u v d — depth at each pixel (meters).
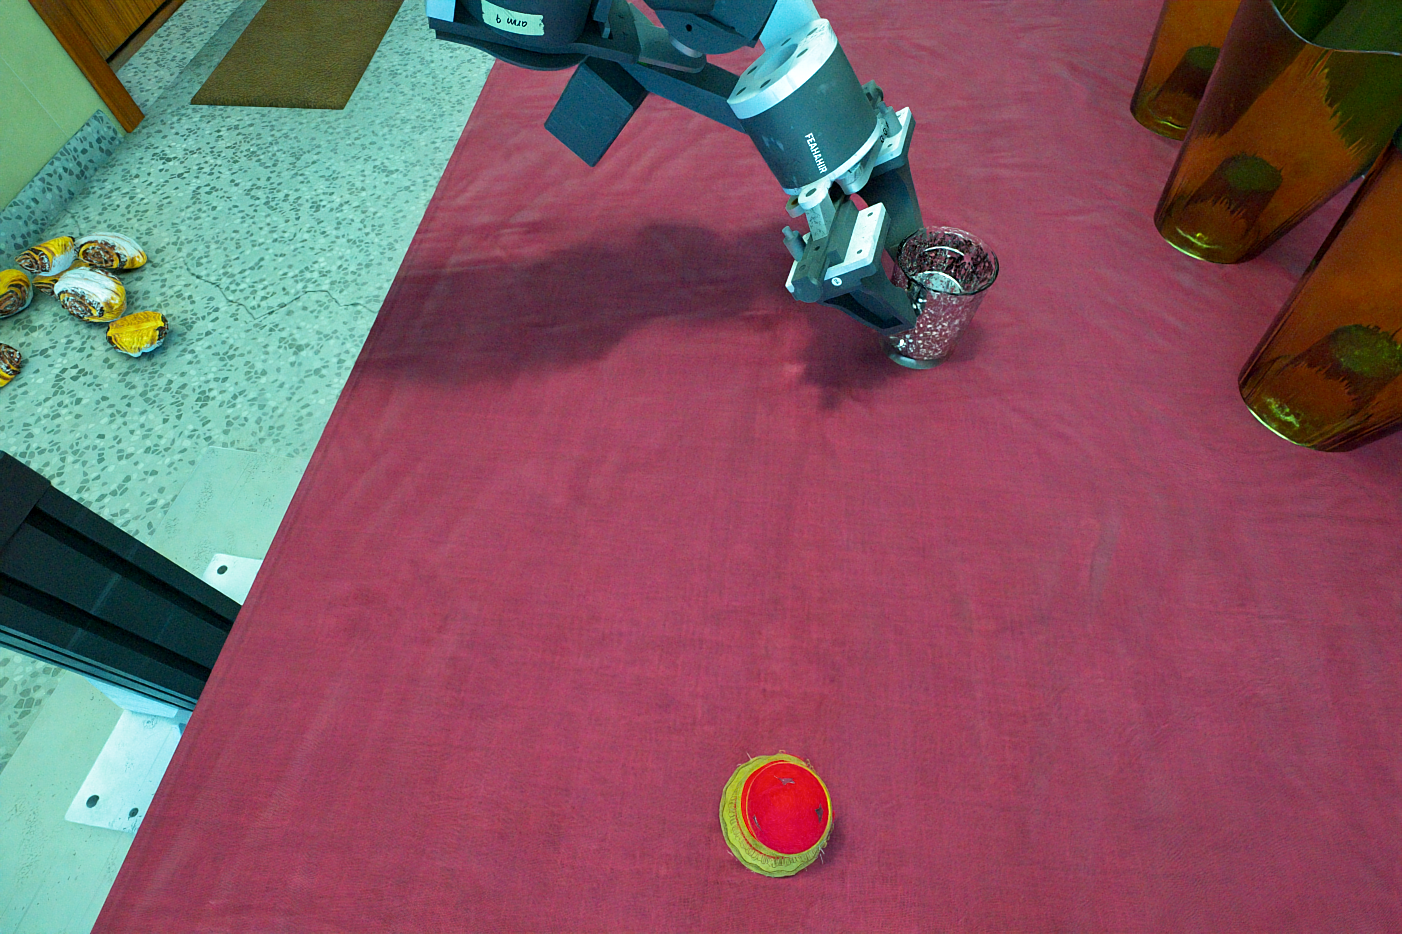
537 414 0.409
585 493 0.380
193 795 0.301
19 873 0.501
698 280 0.467
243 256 1.532
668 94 0.340
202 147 1.744
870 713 0.318
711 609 0.345
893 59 0.613
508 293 0.462
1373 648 0.333
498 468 0.389
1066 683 0.325
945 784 0.302
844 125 0.321
